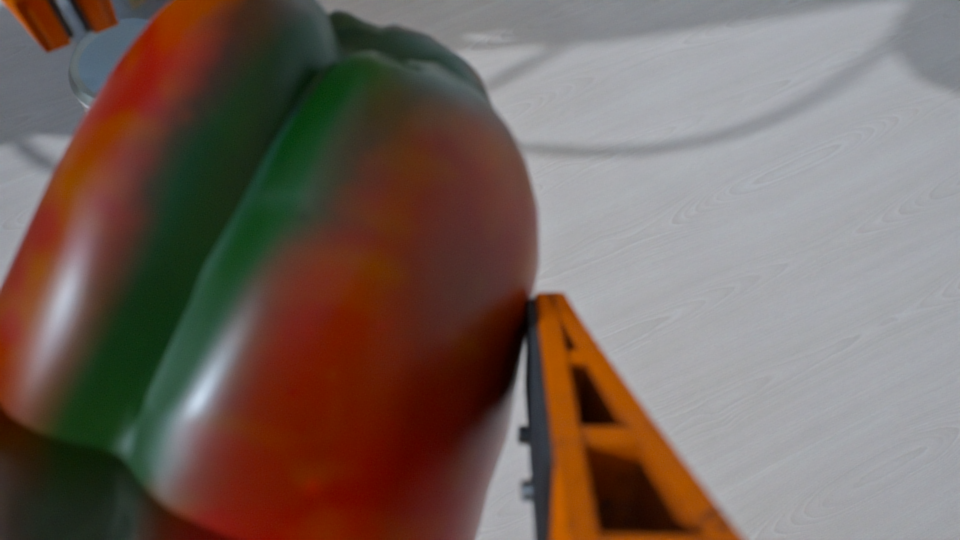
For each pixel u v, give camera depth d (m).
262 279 0.090
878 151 0.556
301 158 0.094
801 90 0.574
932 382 0.494
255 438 0.089
